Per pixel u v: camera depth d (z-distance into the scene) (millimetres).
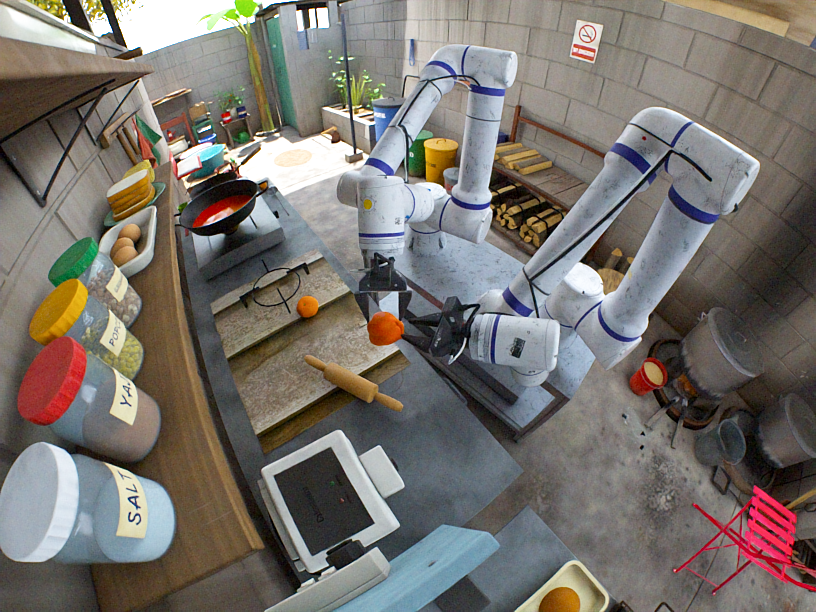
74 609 99
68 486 98
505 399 1428
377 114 2759
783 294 1016
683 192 393
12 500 77
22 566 83
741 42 627
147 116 1316
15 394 152
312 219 2592
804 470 860
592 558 1040
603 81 1399
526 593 464
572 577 472
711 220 382
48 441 173
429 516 585
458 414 732
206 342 852
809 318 895
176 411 249
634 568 969
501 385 1381
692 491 1152
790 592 616
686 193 387
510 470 643
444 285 1247
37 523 75
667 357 1694
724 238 1259
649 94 1214
